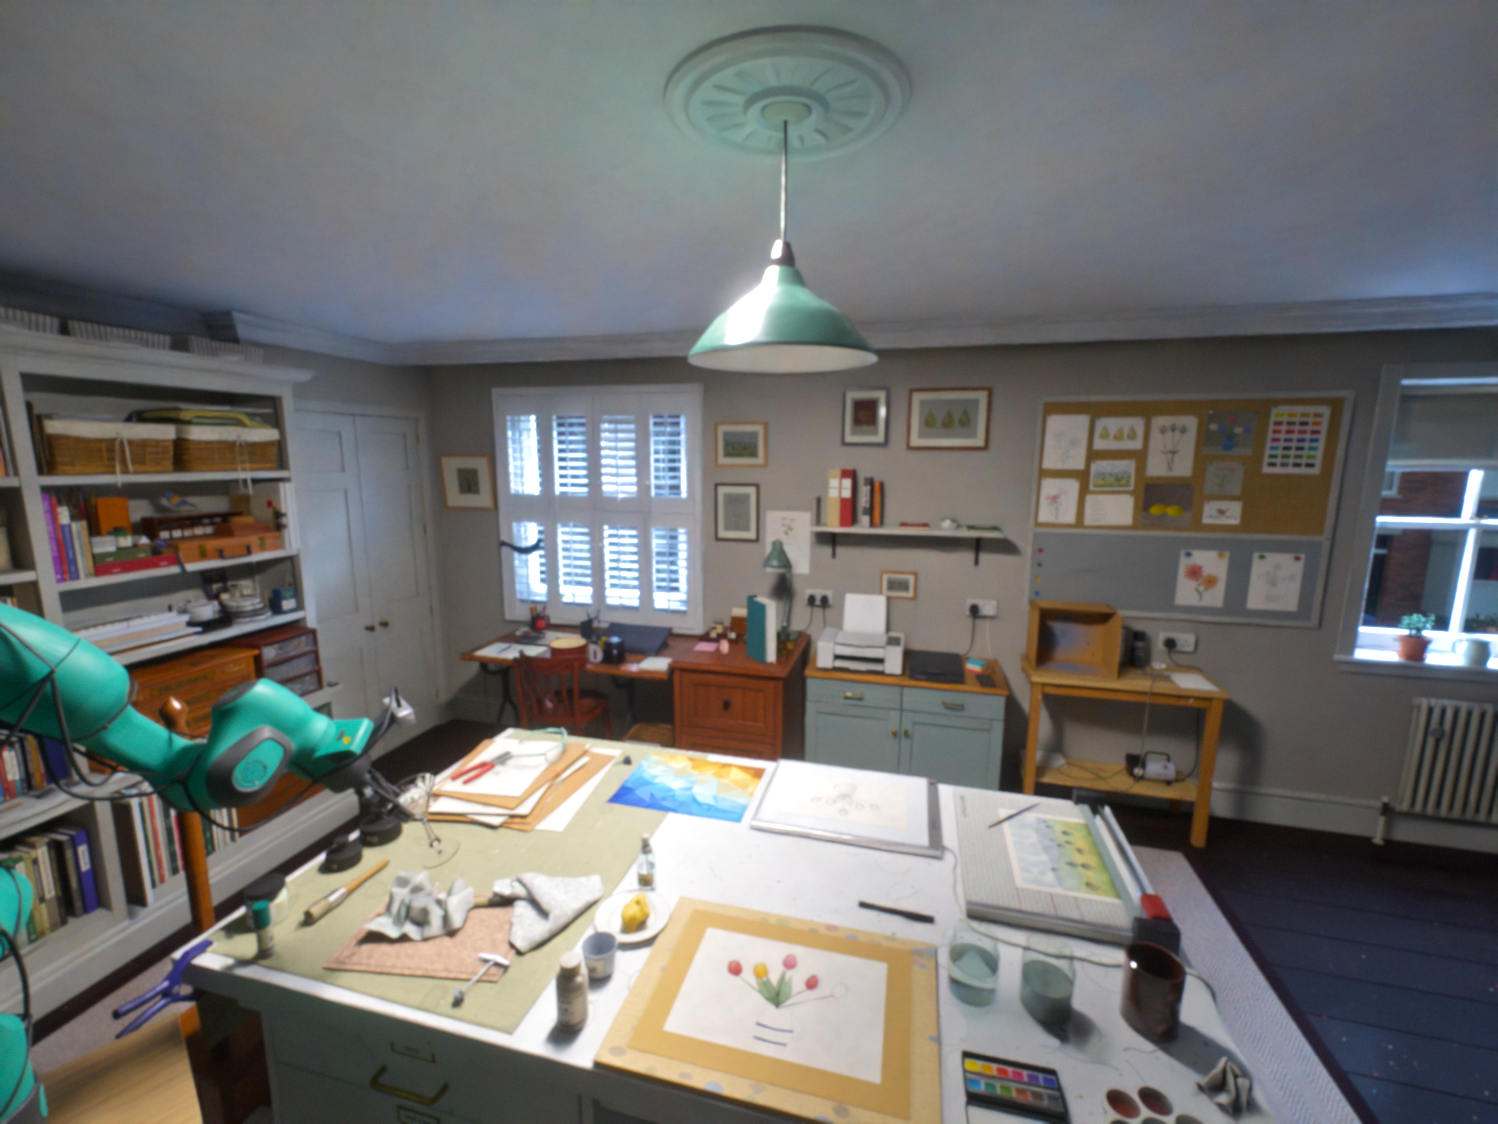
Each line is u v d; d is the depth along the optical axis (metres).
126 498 2.499
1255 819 3.244
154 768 0.932
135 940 2.343
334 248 1.933
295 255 2.006
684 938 1.158
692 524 3.739
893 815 1.540
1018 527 3.329
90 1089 0.914
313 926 1.202
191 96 1.113
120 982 2.226
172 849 2.467
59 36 0.958
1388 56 0.988
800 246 1.885
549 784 1.671
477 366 3.986
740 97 1.075
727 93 1.062
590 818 1.556
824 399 3.479
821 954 1.123
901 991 1.047
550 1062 0.945
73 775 2.239
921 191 1.488
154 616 2.478
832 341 1.038
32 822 2.068
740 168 1.372
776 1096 0.877
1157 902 1.187
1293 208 1.590
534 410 3.887
